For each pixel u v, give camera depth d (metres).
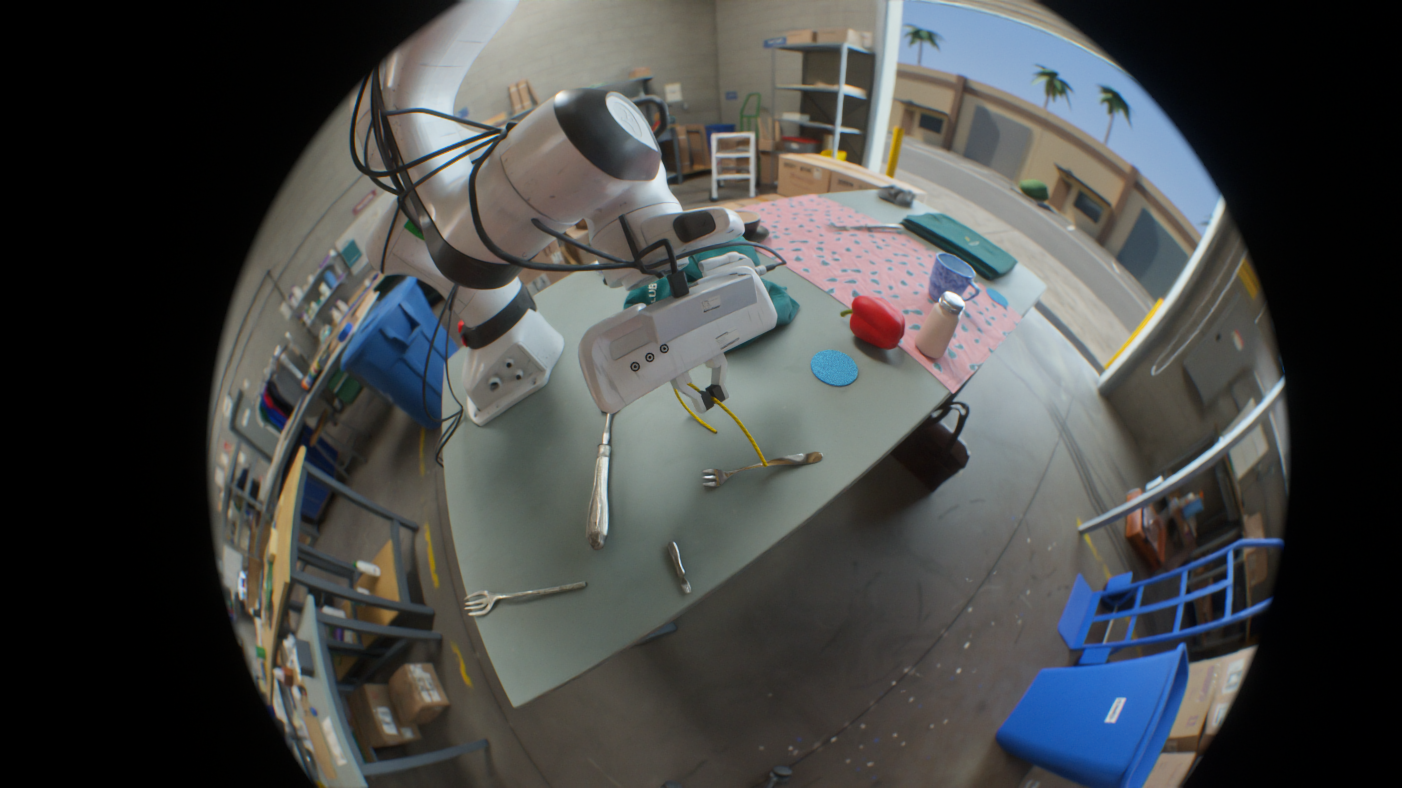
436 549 1.060
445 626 0.893
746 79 1.965
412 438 1.378
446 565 1.029
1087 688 0.441
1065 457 1.231
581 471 0.367
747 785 0.704
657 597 0.302
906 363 0.438
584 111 0.080
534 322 0.393
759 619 0.994
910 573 1.040
